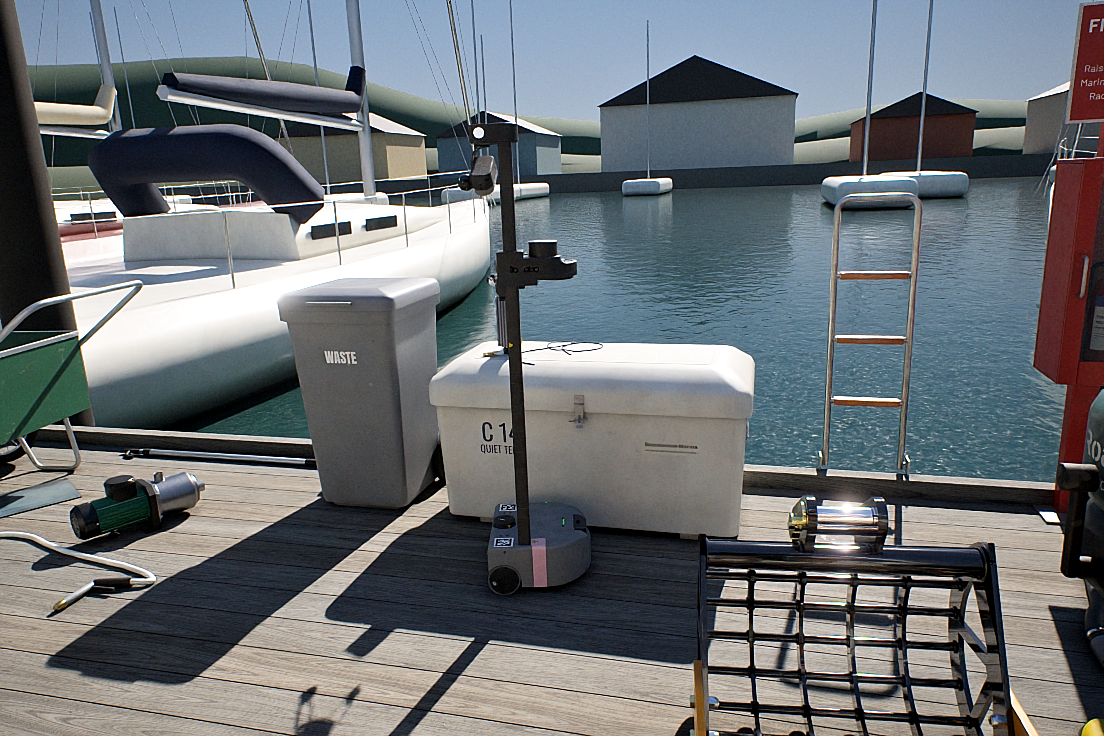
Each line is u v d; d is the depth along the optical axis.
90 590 2.525
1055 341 2.514
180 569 2.657
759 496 3.059
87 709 1.962
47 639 2.276
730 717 1.838
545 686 1.973
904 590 1.786
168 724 1.893
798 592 1.845
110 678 2.082
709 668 1.858
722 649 2.097
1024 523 2.757
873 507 1.640
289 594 2.465
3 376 3.115
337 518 3.007
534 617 2.281
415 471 3.097
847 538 2.691
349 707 1.925
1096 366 2.446
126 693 2.017
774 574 1.830
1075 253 2.387
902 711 1.840
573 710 1.881
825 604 1.843
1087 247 2.376
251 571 2.622
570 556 2.405
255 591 2.492
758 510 2.939
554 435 2.721
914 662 2.016
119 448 3.931
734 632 1.878
